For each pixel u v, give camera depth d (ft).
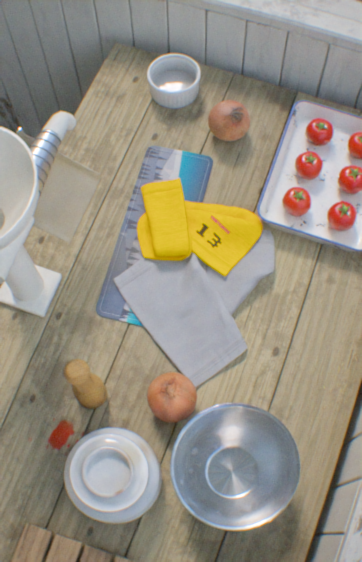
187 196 3.798
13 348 3.486
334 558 2.735
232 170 3.868
